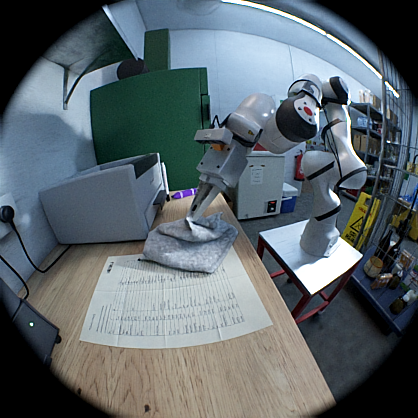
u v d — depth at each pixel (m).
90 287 0.208
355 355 0.332
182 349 0.135
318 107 0.244
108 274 0.245
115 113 0.532
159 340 0.144
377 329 0.386
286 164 2.206
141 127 0.594
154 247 0.282
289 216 1.900
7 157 0.126
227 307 0.195
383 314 0.375
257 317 0.174
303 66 1.458
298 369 0.092
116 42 0.235
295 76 1.552
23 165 0.185
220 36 1.181
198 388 0.087
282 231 0.673
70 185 0.252
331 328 0.561
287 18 0.700
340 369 0.307
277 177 1.659
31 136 0.194
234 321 0.172
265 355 0.120
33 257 0.208
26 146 0.184
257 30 1.066
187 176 0.739
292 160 2.190
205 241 0.310
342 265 0.419
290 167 2.239
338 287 0.534
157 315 0.180
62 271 0.226
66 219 0.282
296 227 0.691
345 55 0.973
